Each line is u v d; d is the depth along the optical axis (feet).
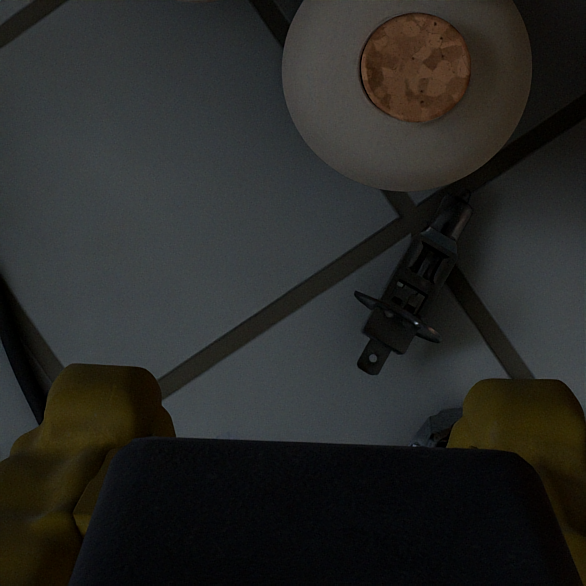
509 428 0.651
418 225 1.258
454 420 1.205
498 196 1.249
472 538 0.309
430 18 0.978
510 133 1.055
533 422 0.652
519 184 1.247
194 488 0.335
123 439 0.670
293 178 1.267
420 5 1.016
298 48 1.052
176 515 0.321
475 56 1.014
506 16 1.028
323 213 1.267
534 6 1.235
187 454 0.355
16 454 0.676
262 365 1.282
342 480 0.340
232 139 1.271
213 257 1.280
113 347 1.295
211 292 1.282
